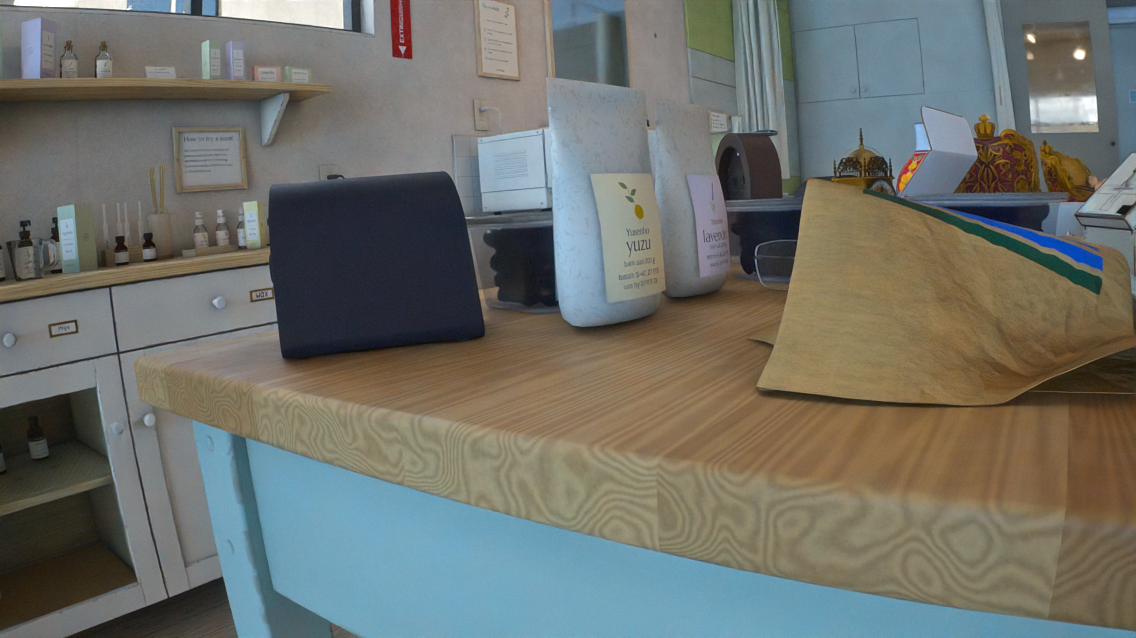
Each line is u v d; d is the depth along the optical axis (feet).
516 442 0.828
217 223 6.439
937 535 0.561
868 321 0.919
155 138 5.875
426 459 0.921
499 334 1.515
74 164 5.280
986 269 0.989
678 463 0.712
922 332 0.902
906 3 16.102
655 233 1.541
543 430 0.842
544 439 0.813
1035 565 0.512
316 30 7.182
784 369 0.921
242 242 6.376
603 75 11.240
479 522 1.084
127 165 5.679
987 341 0.924
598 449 0.769
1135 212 1.603
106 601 4.252
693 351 1.222
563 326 1.564
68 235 4.730
